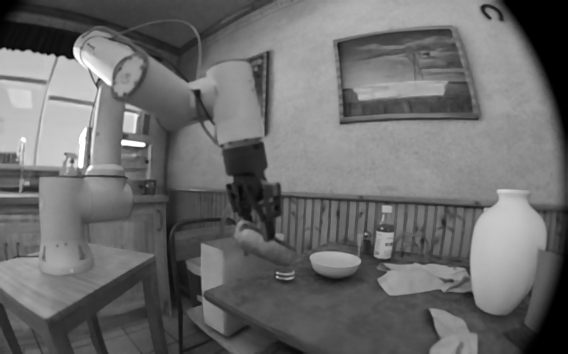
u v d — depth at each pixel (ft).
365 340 0.878
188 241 2.863
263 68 4.048
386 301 1.258
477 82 1.766
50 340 0.588
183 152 5.845
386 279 1.510
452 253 2.145
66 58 3.394
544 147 1.120
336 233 3.263
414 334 0.832
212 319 2.142
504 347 0.423
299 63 3.601
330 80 3.254
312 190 3.519
